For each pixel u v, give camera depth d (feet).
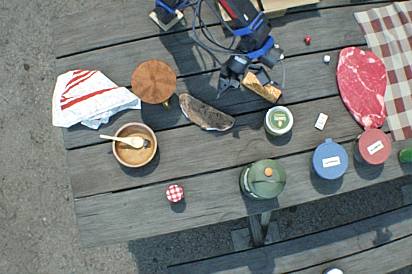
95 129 3.607
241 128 3.629
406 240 4.455
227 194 3.524
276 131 3.469
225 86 3.313
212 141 3.604
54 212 5.864
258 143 3.608
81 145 3.583
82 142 3.584
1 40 6.349
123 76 3.698
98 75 3.585
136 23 3.795
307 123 3.647
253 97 3.682
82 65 3.712
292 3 3.696
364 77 3.659
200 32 3.786
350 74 3.665
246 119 3.644
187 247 5.814
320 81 3.721
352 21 3.844
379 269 4.392
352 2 3.884
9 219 5.826
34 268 5.702
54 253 5.743
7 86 6.203
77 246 5.783
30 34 6.369
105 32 3.775
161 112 3.643
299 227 5.887
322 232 4.469
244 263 4.397
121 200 3.499
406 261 4.408
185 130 3.618
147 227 3.462
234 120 3.580
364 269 4.392
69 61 3.718
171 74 3.386
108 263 5.749
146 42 3.761
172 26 3.793
